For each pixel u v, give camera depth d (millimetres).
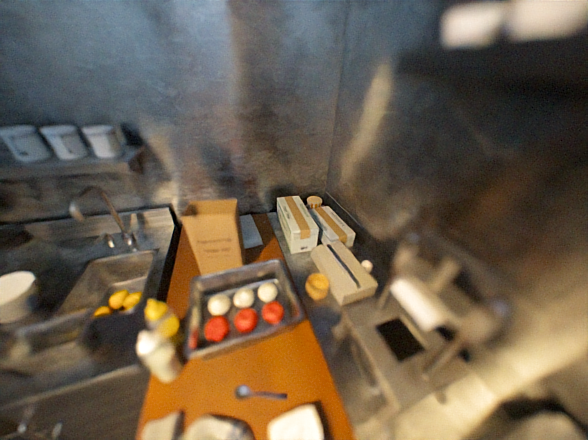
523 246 430
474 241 519
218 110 871
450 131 532
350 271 811
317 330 649
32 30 604
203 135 905
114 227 961
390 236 804
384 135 750
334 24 838
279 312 633
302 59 869
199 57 758
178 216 1078
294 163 1128
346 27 865
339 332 609
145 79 743
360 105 850
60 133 630
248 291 700
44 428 573
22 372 510
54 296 687
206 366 555
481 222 497
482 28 237
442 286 371
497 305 286
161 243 930
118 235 964
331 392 519
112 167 671
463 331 332
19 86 656
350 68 874
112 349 562
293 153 1094
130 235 898
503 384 502
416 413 492
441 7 506
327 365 575
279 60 844
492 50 200
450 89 312
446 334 630
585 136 335
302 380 538
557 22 185
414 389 416
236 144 972
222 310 654
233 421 453
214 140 931
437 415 491
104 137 650
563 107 352
